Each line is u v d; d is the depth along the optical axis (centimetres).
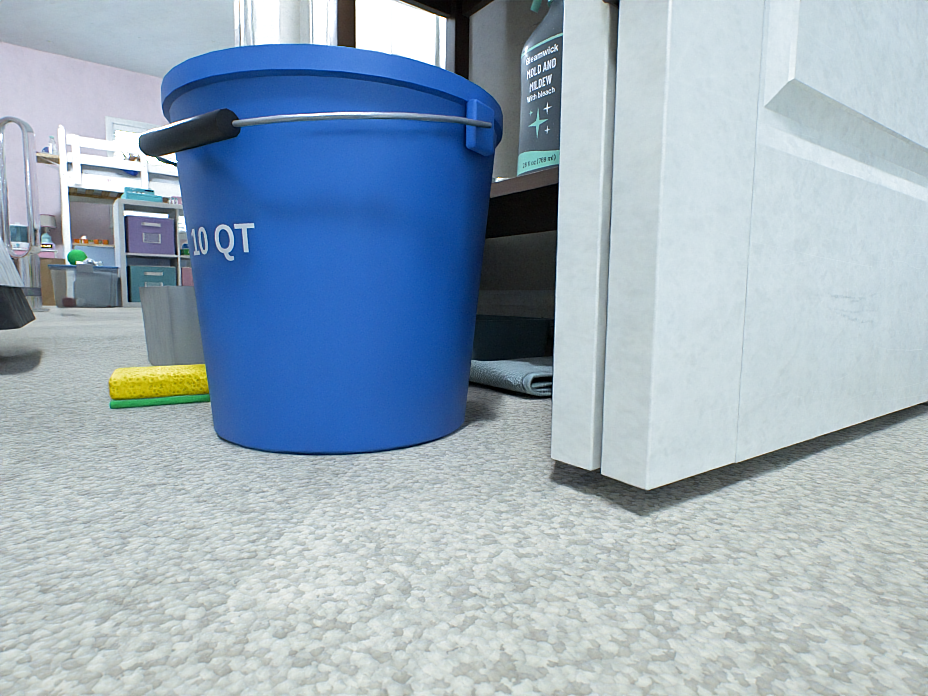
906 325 46.3
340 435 36.6
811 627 18.3
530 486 31.5
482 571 21.7
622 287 27.1
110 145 519.5
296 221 33.7
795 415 35.3
